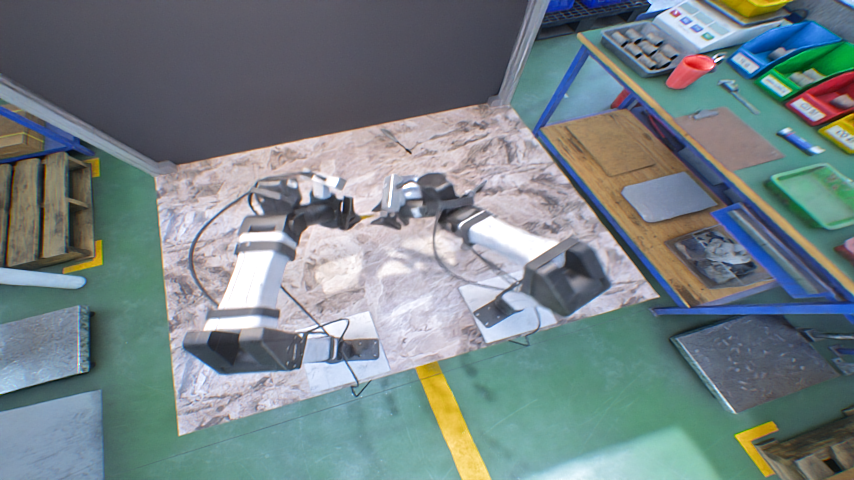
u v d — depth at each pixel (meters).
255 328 0.318
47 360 1.346
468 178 0.947
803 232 0.828
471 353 1.449
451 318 0.769
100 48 0.595
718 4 1.076
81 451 1.225
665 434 1.310
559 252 0.369
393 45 0.759
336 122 0.974
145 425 1.333
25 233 1.563
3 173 1.721
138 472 1.263
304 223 0.474
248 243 0.390
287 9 0.616
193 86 0.724
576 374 1.409
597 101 2.134
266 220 0.420
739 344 1.360
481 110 1.066
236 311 0.331
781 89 1.009
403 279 0.812
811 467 1.141
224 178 0.951
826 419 1.330
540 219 0.886
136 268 1.635
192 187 0.938
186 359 0.732
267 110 0.853
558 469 1.261
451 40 0.790
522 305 0.585
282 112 0.874
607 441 1.300
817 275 0.846
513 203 0.909
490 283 0.797
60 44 0.571
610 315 1.520
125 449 1.297
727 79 1.078
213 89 0.746
